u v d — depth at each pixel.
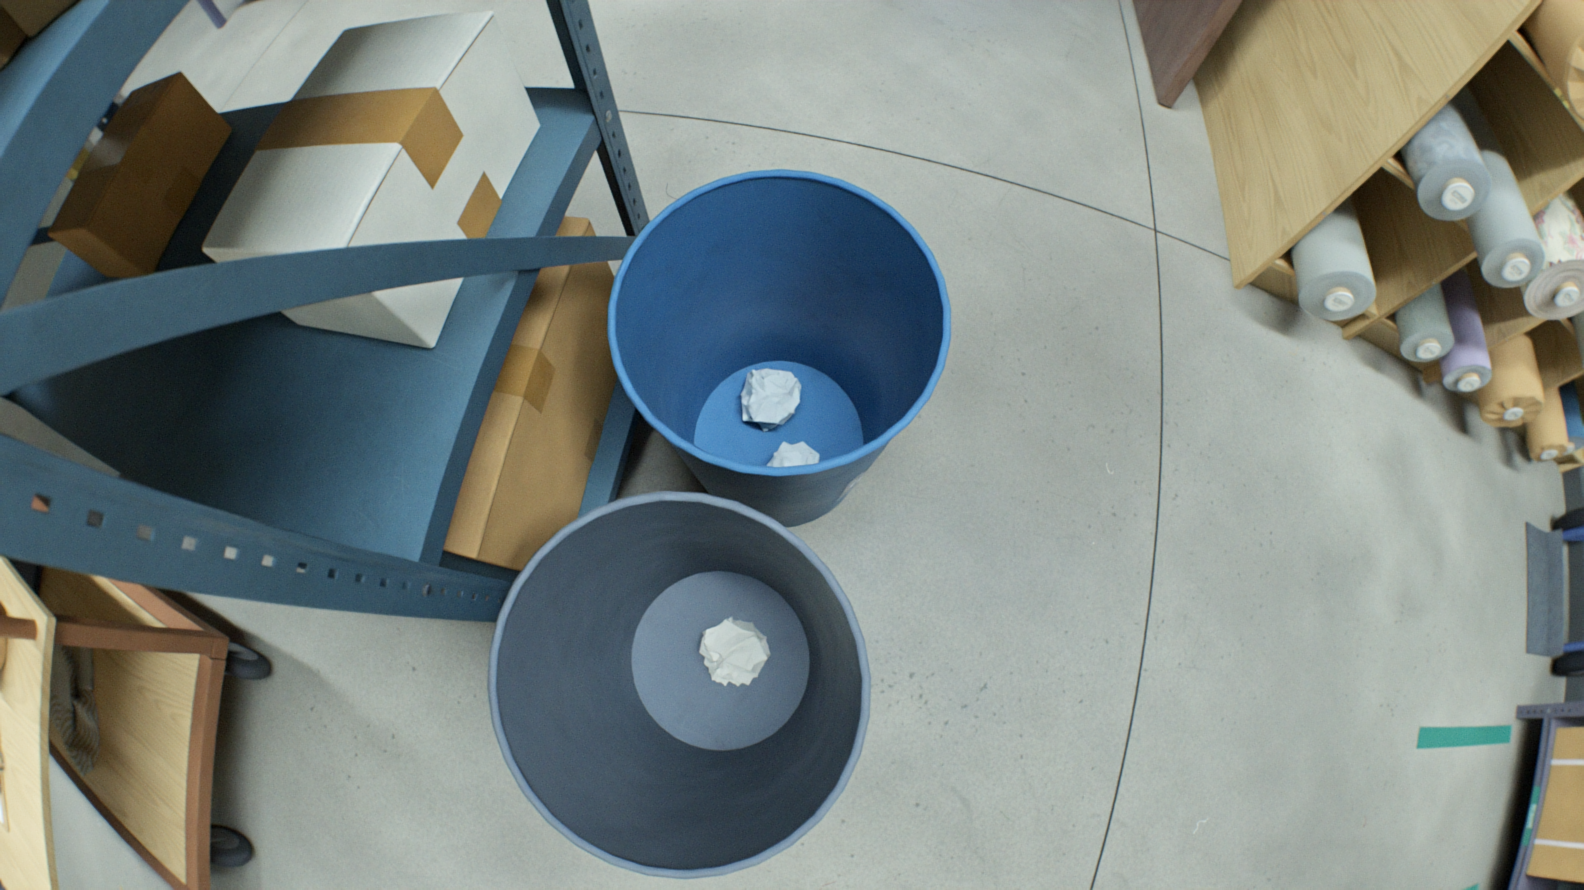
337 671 0.826
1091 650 0.862
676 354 0.749
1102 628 0.871
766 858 0.417
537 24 1.191
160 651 0.534
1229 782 0.802
